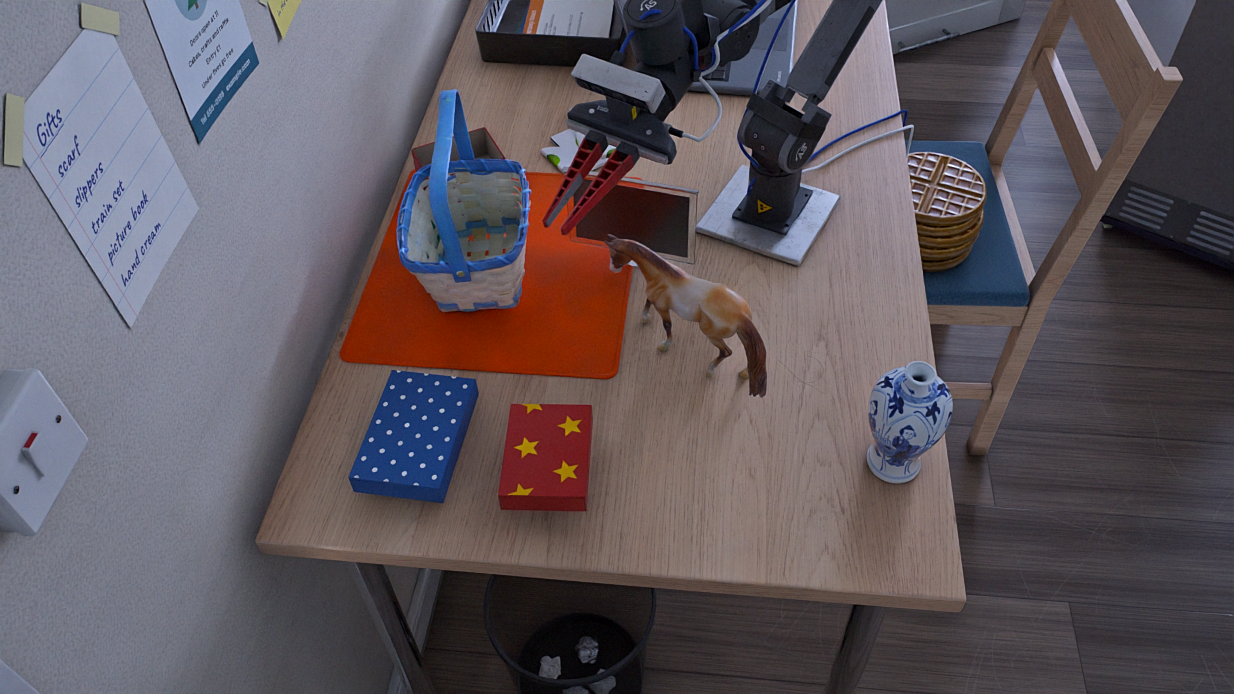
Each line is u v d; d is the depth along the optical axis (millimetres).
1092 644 1711
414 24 1527
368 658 1495
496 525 1051
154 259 857
